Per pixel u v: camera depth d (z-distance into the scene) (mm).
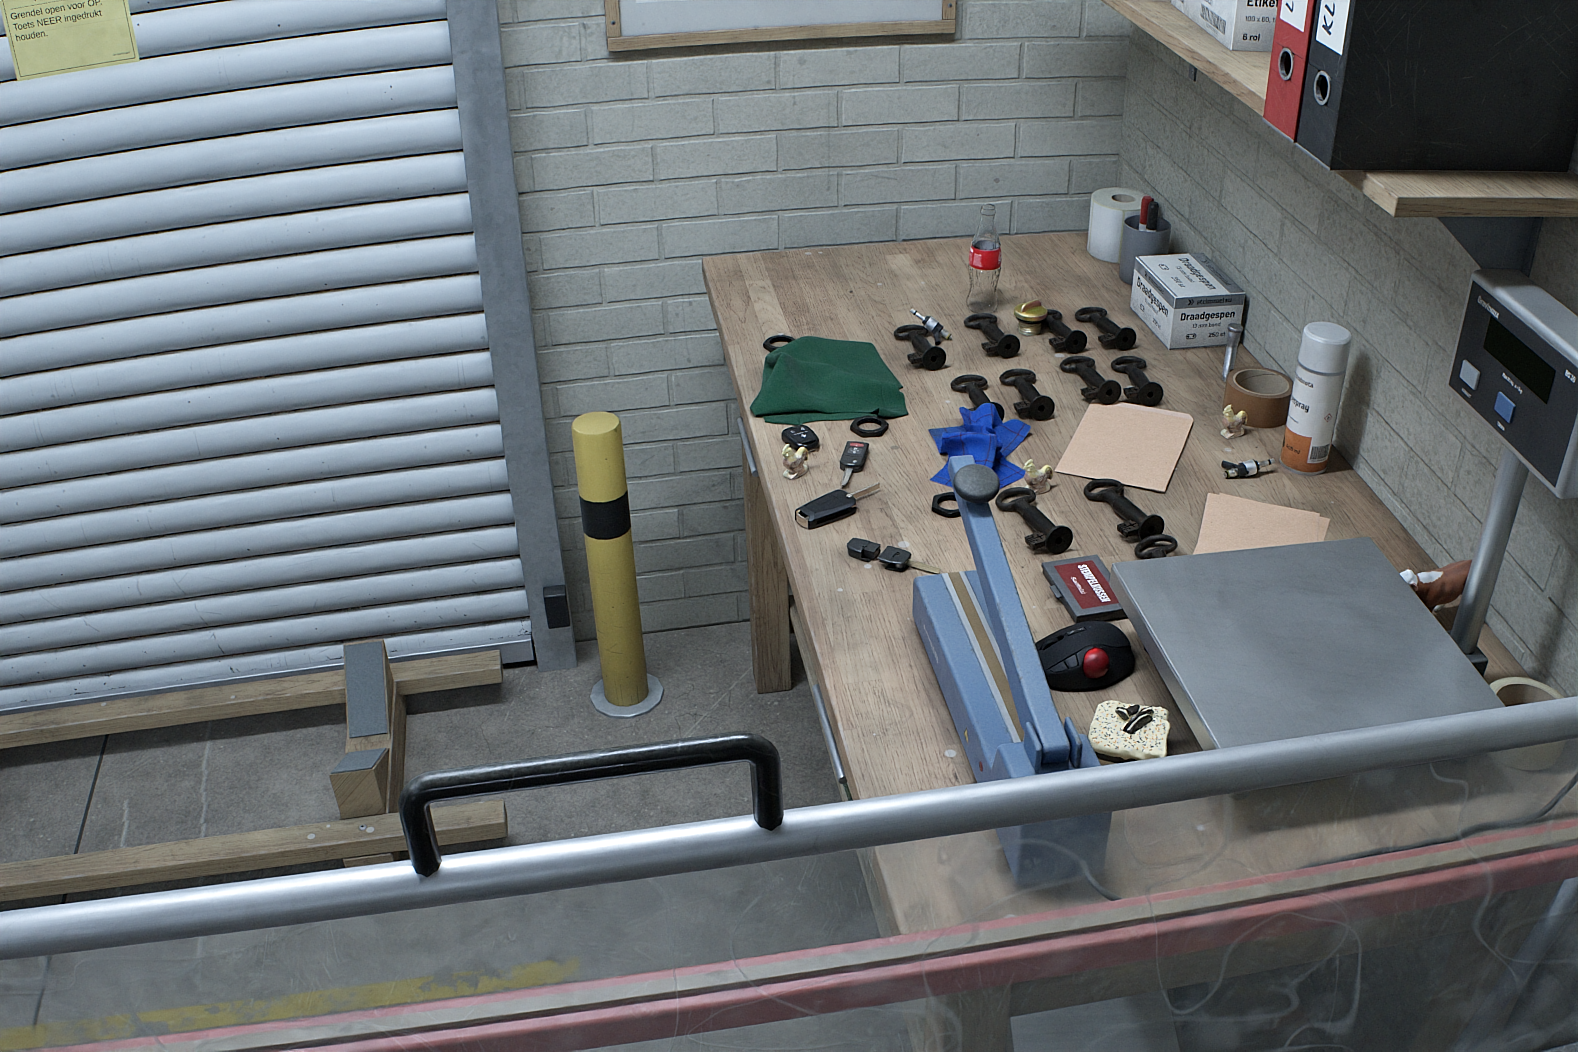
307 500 2703
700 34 2358
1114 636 1616
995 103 2562
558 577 2899
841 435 2022
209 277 2391
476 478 2759
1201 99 2281
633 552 2757
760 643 2907
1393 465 1886
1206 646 1509
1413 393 1809
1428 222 1708
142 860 2440
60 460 2526
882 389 2087
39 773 2765
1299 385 1903
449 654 2972
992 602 1449
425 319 2551
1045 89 2563
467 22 2196
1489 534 1491
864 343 2218
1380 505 1915
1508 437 1403
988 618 1594
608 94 2406
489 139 2326
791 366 2091
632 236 2580
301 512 2719
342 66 2224
